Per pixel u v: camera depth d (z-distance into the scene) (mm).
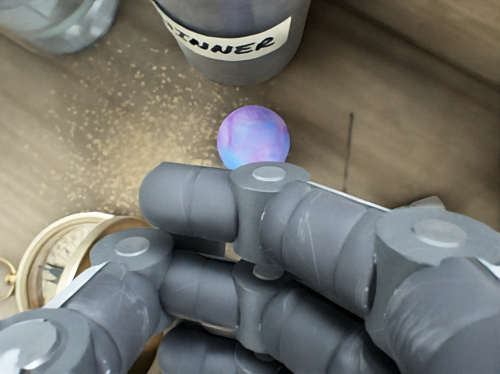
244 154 190
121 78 230
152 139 227
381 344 62
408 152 221
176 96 228
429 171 220
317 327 77
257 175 81
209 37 158
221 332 108
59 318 75
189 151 225
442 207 205
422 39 219
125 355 80
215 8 136
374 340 63
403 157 221
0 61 233
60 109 230
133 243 99
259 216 78
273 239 74
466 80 222
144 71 230
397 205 219
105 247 98
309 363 76
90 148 228
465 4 178
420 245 57
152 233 104
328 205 70
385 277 58
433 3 188
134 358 83
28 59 233
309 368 76
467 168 219
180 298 93
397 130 222
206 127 226
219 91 227
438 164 220
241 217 80
